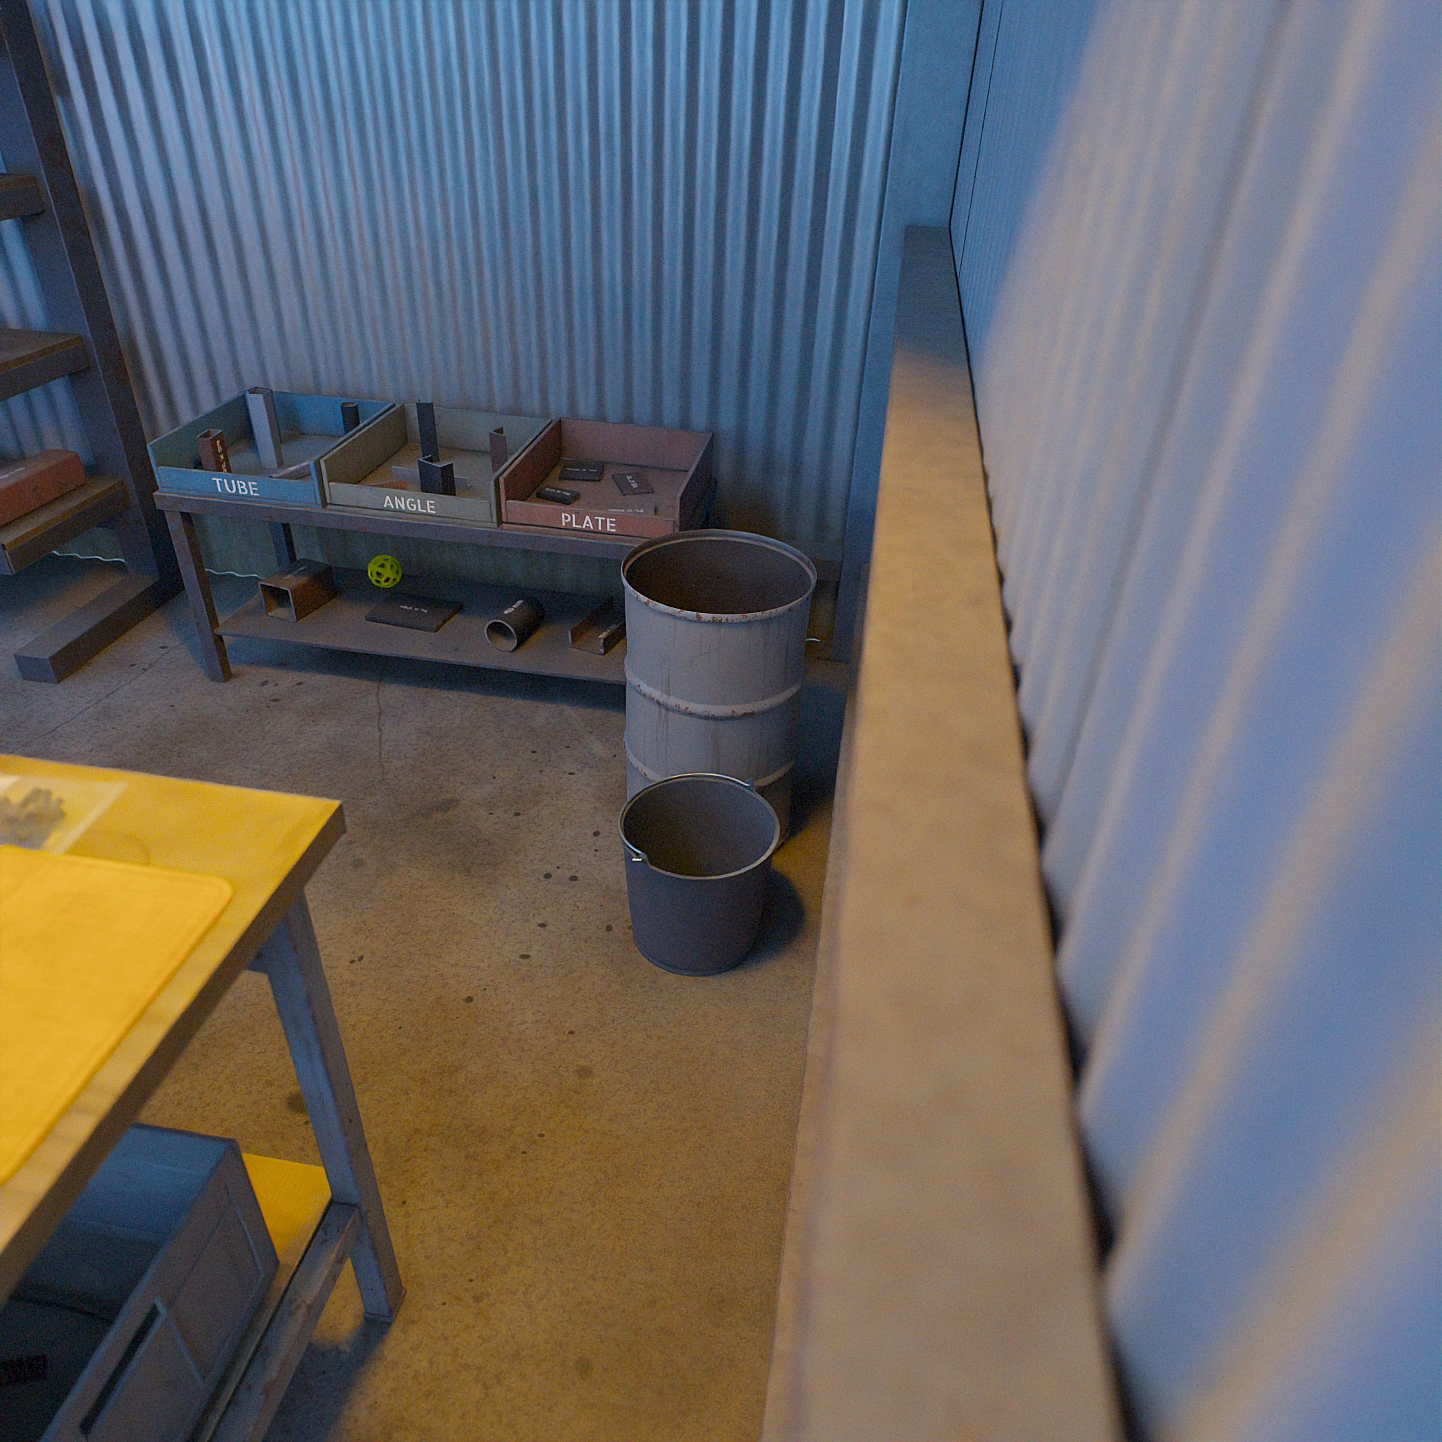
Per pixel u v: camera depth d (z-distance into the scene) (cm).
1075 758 49.5
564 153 242.9
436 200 252.2
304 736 252.6
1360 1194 23.2
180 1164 108.6
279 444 254.0
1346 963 23.4
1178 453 40.3
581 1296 144.9
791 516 283.2
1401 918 22.0
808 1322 33.7
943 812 56.1
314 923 201.4
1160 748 38.5
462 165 246.9
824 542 286.8
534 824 228.9
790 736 210.1
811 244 244.5
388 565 281.5
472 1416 131.9
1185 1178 29.8
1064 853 51.4
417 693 270.7
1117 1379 34.7
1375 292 28.0
